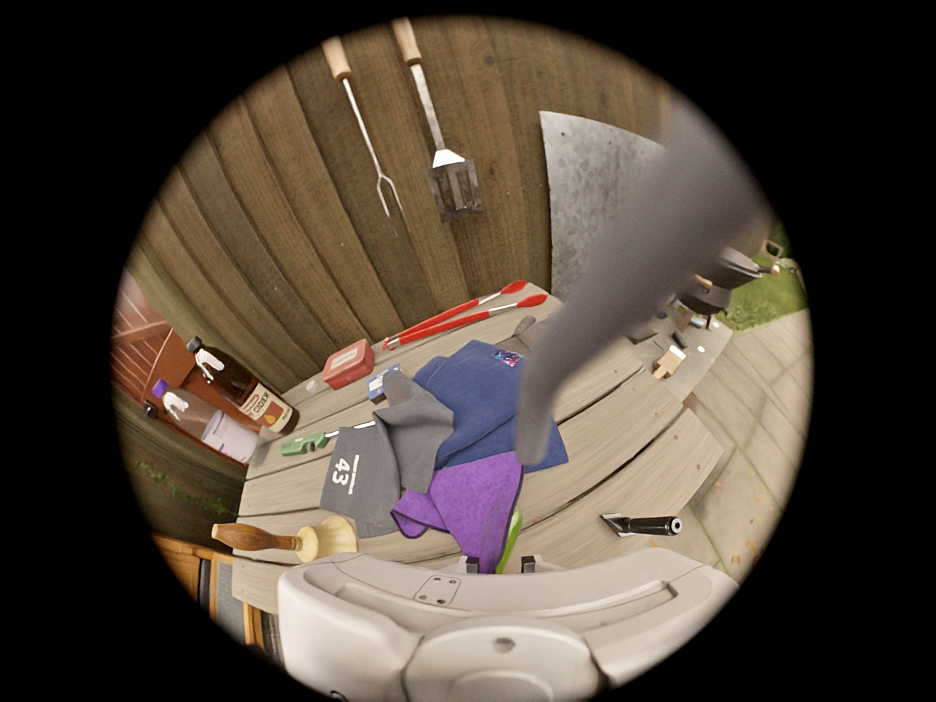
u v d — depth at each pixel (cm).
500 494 17.2
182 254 12.6
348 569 6.0
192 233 12.2
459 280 44.4
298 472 25.3
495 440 22.2
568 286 52.4
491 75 12.6
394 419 23.6
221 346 29.0
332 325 41.6
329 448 27.6
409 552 15.5
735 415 47.3
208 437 17.5
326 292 35.4
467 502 17.8
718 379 64.3
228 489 70.3
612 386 22.8
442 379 28.2
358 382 37.3
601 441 18.6
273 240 23.8
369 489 21.2
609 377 23.6
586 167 27.5
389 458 22.0
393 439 25.8
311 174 19.0
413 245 36.4
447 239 36.7
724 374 63.5
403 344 40.9
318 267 31.1
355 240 30.6
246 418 53.0
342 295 37.8
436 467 21.4
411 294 43.4
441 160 22.1
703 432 13.2
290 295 32.0
